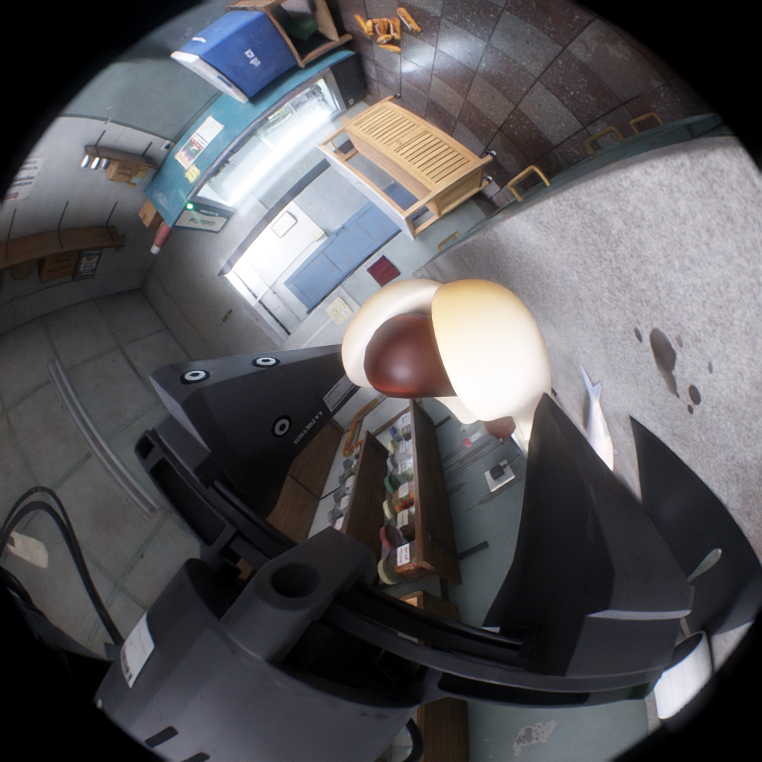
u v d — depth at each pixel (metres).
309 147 1.491
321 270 3.087
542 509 0.059
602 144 0.439
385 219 2.821
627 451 0.219
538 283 0.209
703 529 0.081
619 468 0.272
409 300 0.071
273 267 3.158
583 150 0.547
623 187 0.055
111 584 0.609
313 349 0.088
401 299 0.070
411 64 0.678
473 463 0.900
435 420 1.335
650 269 0.072
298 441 0.090
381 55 0.685
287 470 0.091
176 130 0.792
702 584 0.069
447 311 0.060
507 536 0.582
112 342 1.433
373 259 1.871
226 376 0.059
